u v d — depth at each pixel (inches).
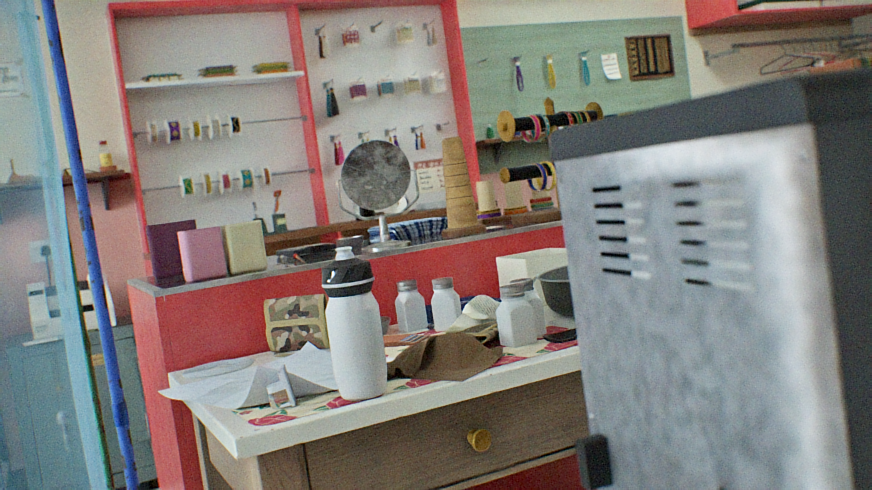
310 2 152.82
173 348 63.51
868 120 16.68
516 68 175.82
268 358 62.59
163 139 147.59
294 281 67.47
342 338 45.49
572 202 26.75
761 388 19.00
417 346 52.13
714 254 19.94
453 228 77.57
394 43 166.09
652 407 23.84
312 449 45.04
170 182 148.05
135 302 76.20
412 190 167.55
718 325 20.22
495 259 75.20
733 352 19.81
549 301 61.83
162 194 147.47
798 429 18.01
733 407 20.13
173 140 145.09
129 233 145.80
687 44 198.21
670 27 195.20
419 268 72.08
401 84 166.67
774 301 18.13
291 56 157.32
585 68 182.88
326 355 60.20
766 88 17.19
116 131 145.01
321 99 159.73
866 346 16.75
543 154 180.46
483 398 49.41
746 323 19.17
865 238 16.70
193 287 64.15
